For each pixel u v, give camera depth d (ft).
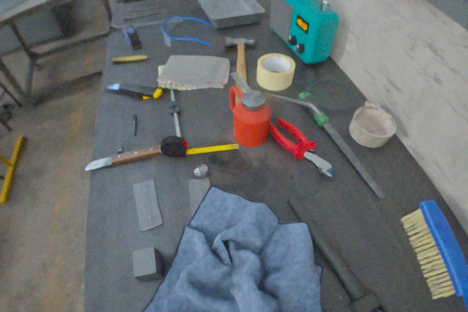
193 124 1.917
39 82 6.754
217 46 2.574
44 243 4.014
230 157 1.728
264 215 1.362
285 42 2.491
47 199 4.520
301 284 1.165
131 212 1.495
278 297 1.146
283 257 1.261
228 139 1.825
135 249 1.363
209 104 2.048
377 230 1.405
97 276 1.273
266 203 1.444
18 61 7.578
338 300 1.196
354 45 2.082
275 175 1.637
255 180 1.617
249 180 1.617
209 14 2.719
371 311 1.081
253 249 1.301
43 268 3.763
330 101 2.056
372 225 1.424
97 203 1.530
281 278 1.140
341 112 1.978
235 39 2.488
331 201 1.522
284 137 1.729
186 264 1.299
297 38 2.243
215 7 3.137
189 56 2.366
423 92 1.522
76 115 5.861
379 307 1.107
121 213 1.491
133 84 2.102
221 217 1.441
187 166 1.688
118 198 1.551
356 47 2.064
